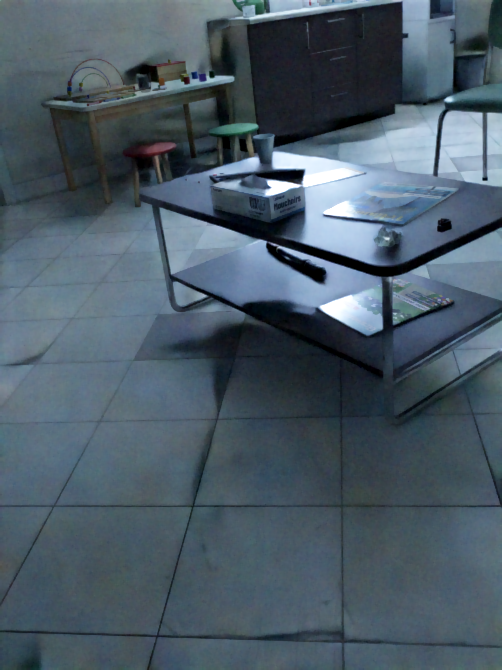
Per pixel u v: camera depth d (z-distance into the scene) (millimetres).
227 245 2670
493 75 5353
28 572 1203
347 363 1742
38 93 3564
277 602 1085
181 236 2836
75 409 1683
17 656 1046
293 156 2117
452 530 1184
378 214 1489
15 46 3419
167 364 1842
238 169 2040
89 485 1406
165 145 3246
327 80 4257
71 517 1323
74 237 2987
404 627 1018
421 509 1238
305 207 1613
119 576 1171
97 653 1035
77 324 2144
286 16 3883
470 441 1401
